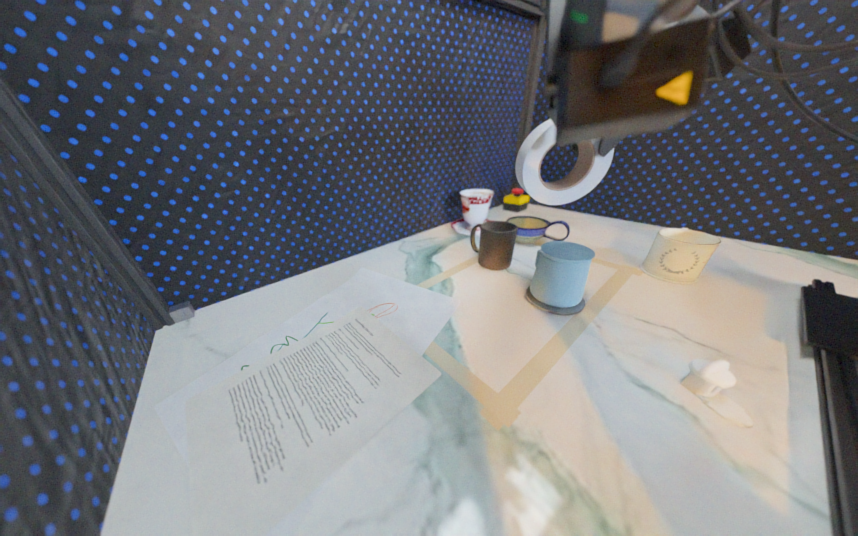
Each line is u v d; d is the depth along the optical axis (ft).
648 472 0.753
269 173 1.633
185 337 1.428
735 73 1.802
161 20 1.152
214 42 1.276
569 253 1.308
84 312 1.008
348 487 0.767
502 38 2.394
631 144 2.372
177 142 1.326
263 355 1.261
